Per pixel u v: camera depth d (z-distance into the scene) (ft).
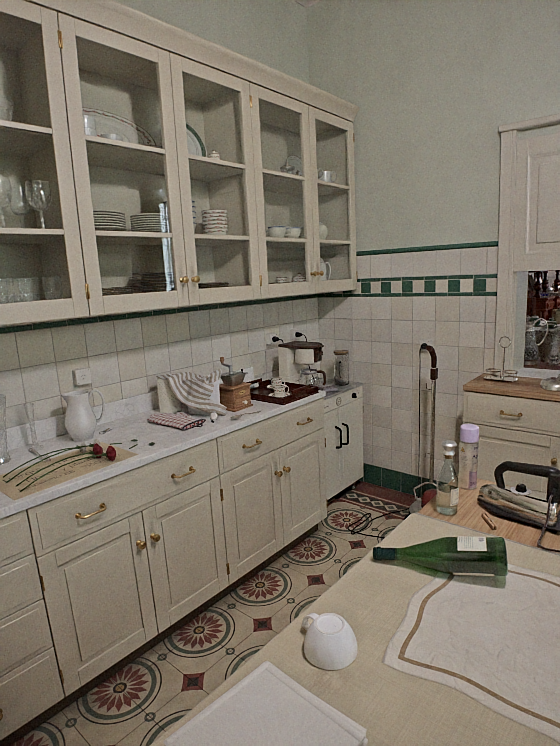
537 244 7.931
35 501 4.744
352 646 2.710
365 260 10.214
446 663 2.650
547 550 3.720
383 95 9.257
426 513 4.431
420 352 9.784
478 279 8.743
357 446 10.571
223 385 7.642
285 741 2.111
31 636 4.849
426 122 8.819
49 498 4.854
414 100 8.881
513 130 7.757
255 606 7.185
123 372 7.492
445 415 9.680
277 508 7.868
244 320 9.450
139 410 7.668
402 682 2.545
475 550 3.292
